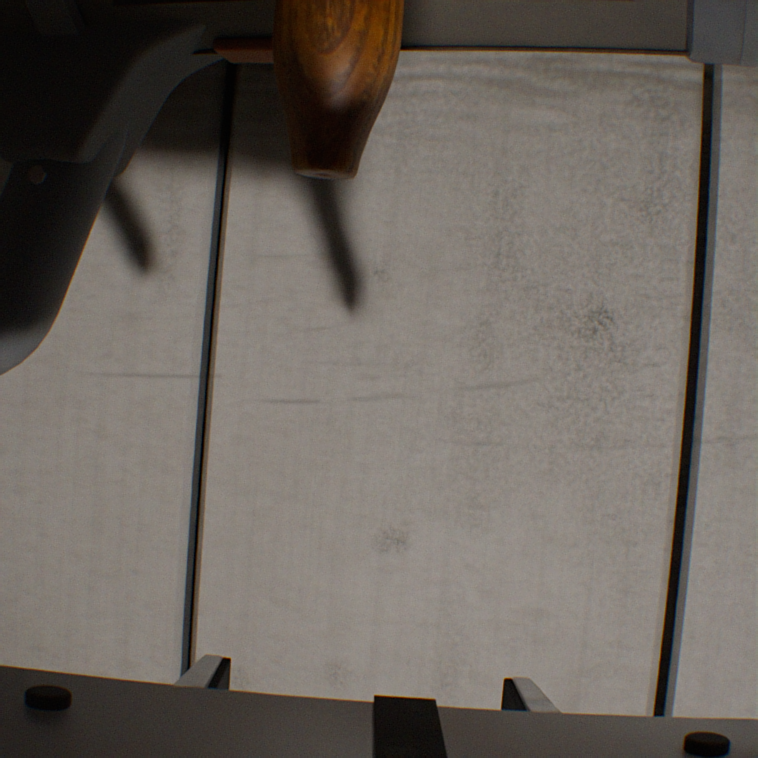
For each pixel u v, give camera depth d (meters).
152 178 0.474
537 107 0.444
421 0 0.302
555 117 0.443
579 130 0.441
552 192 0.443
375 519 0.455
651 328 0.436
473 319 0.449
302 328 0.461
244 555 0.465
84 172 0.338
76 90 0.330
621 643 0.437
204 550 0.468
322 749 0.141
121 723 0.143
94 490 0.478
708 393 0.432
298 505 0.461
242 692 0.164
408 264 0.453
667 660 0.445
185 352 0.470
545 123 0.444
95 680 0.162
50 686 0.150
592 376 0.440
